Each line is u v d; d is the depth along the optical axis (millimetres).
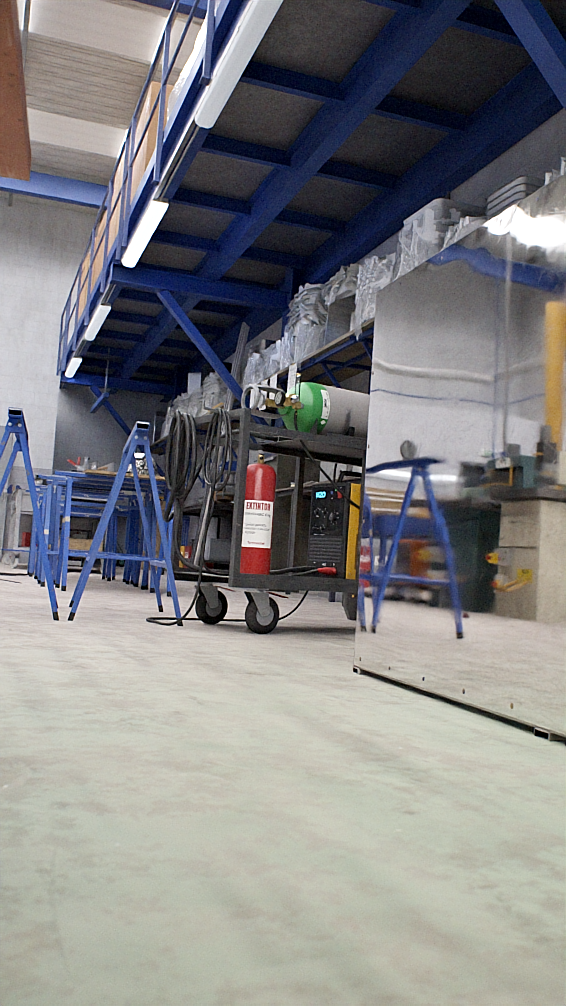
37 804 979
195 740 1375
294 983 603
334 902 752
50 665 2128
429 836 958
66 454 16403
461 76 5817
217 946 652
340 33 5436
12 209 16288
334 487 3774
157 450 15396
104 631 3112
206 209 8332
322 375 8269
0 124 1124
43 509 7266
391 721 1667
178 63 11389
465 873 848
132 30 10736
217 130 6776
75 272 16605
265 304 9527
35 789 1039
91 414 16582
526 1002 598
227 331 12667
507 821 1038
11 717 1459
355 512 3726
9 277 16216
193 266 9997
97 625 3338
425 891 793
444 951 670
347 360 7708
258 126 6670
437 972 634
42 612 3803
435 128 6281
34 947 630
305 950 655
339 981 610
